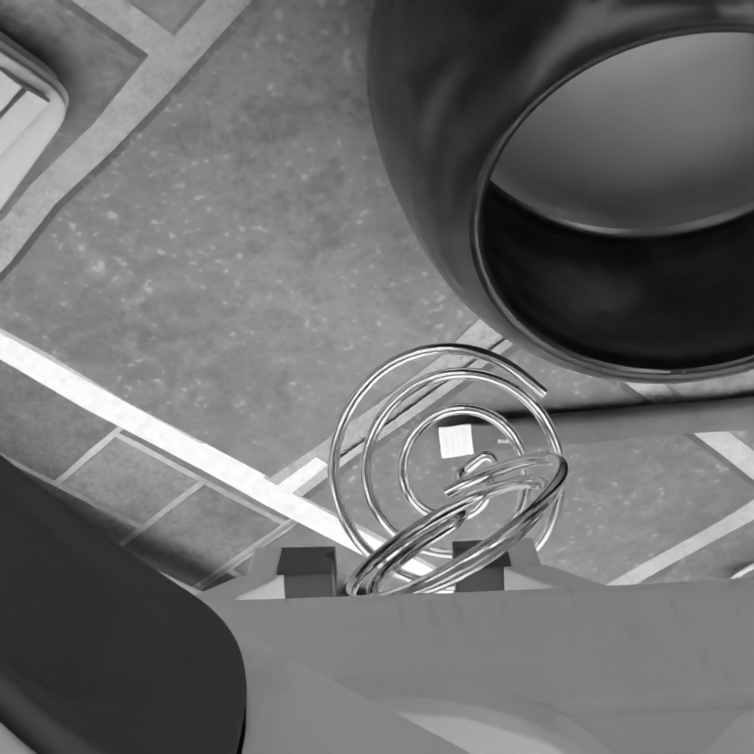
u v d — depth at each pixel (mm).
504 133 218
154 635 75
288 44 279
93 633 73
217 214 314
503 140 219
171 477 1376
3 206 311
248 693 77
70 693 66
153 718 66
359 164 303
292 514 401
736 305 273
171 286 331
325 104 291
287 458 379
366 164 303
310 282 330
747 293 275
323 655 170
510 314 248
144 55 282
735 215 294
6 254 324
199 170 304
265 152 300
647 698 155
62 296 333
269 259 324
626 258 296
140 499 1404
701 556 415
